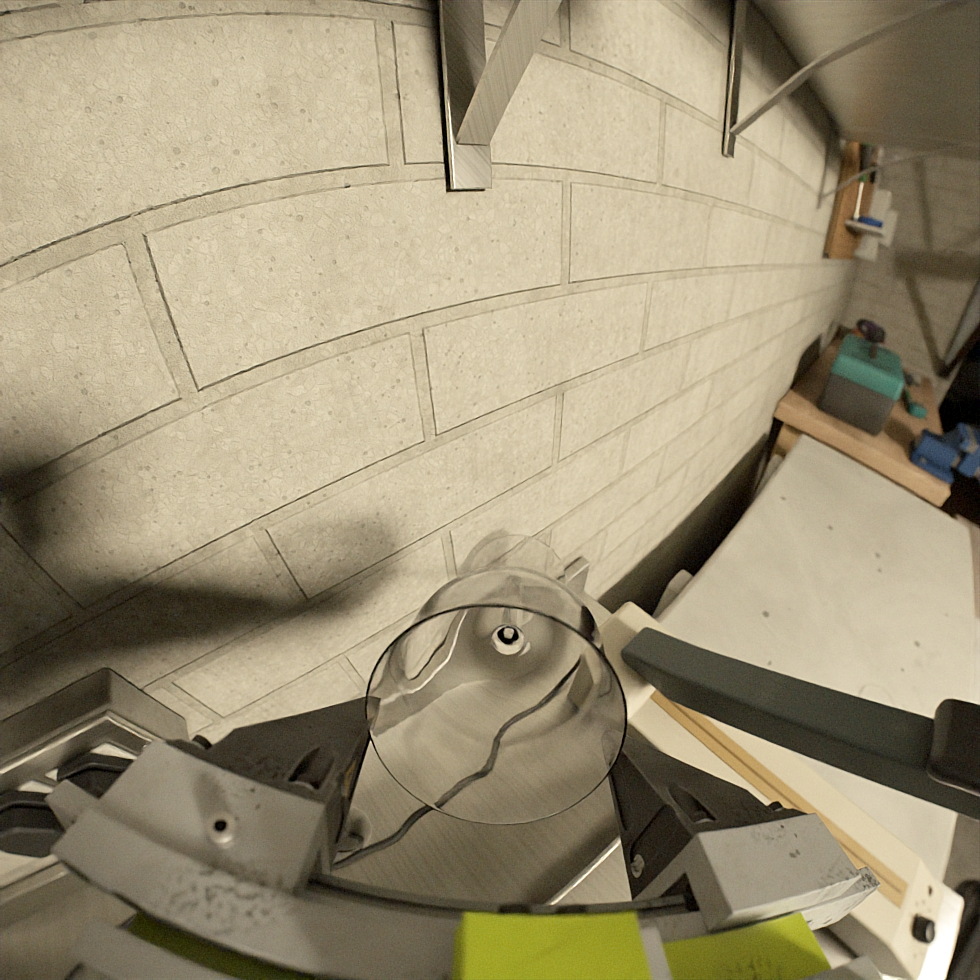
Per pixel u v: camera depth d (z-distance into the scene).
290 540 0.205
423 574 0.294
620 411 0.360
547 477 0.334
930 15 0.087
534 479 0.324
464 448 0.256
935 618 0.402
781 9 0.171
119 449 0.125
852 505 0.631
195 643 0.190
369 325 0.174
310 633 0.249
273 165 0.111
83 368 0.102
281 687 0.256
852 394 0.785
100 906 0.174
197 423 0.144
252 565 0.195
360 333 0.174
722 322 0.425
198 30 0.067
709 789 0.083
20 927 0.132
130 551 0.144
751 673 0.223
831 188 0.536
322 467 0.197
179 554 0.163
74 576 0.128
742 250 0.376
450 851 0.267
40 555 0.113
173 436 0.139
